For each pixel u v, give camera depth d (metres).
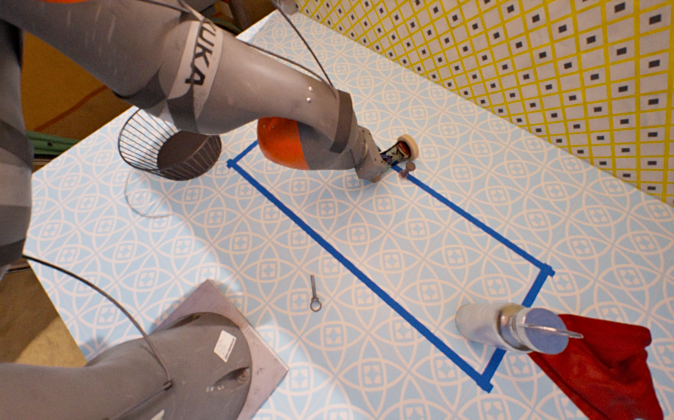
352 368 0.504
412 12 0.688
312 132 0.375
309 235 0.618
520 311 0.352
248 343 0.514
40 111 1.365
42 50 1.251
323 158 0.409
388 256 0.589
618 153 0.600
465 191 0.647
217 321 0.504
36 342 1.314
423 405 0.475
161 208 0.666
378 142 0.720
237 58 0.293
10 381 0.187
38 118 1.378
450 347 0.511
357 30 0.855
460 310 0.521
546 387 0.478
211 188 0.683
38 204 0.687
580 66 0.533
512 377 0.486
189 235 0.632
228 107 0.299
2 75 0.223
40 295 1.409
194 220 0.648
